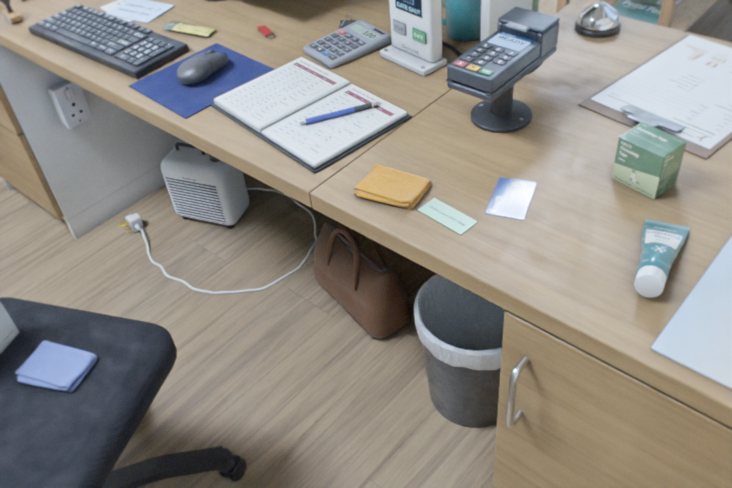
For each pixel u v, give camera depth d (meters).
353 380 1.719
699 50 1.270
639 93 1.183
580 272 0.899
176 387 1.748
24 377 1.201
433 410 1.638
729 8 2.954
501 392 1.021
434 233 0.976
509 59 1.056
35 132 1.961
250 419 1.661
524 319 0.898
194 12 1.584
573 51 1.312
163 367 1.236
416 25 1.273
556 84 1.233
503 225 0.976
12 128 1.928
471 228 0.977
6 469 1.083
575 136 1.115
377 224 1.000
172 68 1.390
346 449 1.581
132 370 1.207
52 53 1.492
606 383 0.853
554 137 1.118
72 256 2.145
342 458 1.566
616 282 0.881
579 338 0.839
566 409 0.938
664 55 1.267
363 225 1.018
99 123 2.099
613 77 1.234
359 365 1.751
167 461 1.444
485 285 0.904
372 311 1.739
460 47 1.360
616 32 1.345
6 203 2.374
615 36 1.340
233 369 1.775
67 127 1.991
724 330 0.808
